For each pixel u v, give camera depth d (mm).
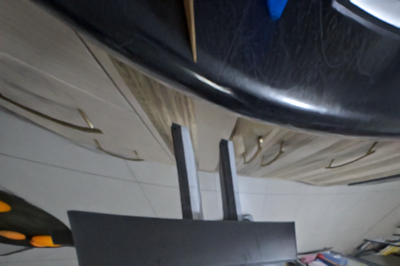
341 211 1562
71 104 310
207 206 923
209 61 155
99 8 134
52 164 631
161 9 137
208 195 874
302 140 332
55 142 600
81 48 192
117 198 744
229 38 153
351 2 174
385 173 739
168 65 153
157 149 451
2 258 822
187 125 285
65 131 474
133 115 288
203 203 899
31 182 655
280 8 154
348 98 223
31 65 243
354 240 2307
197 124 278
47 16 174
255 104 187
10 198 676
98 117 330
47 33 190
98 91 250
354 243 2405
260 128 276
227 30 151
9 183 649
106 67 204
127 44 144
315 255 1913
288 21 163
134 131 354
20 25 193
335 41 185
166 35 143
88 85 244
